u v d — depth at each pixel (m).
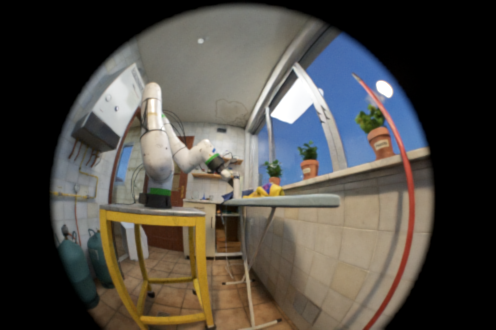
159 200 0.425
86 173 0.270
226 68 0.784
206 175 1.722
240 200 0.408
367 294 0.109
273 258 0.816
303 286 0.442
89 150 0.258
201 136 1.898
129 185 1.451
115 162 0.670
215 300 0.647
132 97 0.402
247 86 1.103
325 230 0.404
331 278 0.300
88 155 0.261
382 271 0.099
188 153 0.527
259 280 0.976
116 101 0.253
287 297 0.533
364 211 0.232
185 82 0.905
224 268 1.209
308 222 0.519
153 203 0.403
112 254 0.185
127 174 1.440
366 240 0.204
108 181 0.606
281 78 0.754
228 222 1.916
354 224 0.268
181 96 1.157
